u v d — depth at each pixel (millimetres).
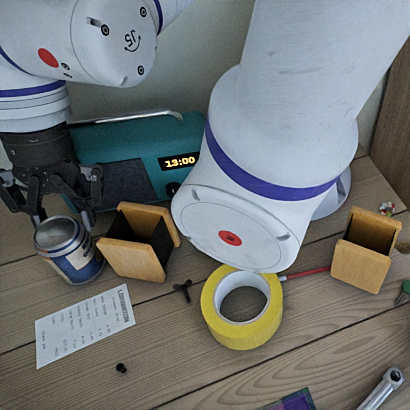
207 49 707
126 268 605
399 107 891
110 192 656
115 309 600
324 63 269
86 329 581
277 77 292
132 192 668
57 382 539
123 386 534
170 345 567
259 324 536
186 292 611
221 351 562
